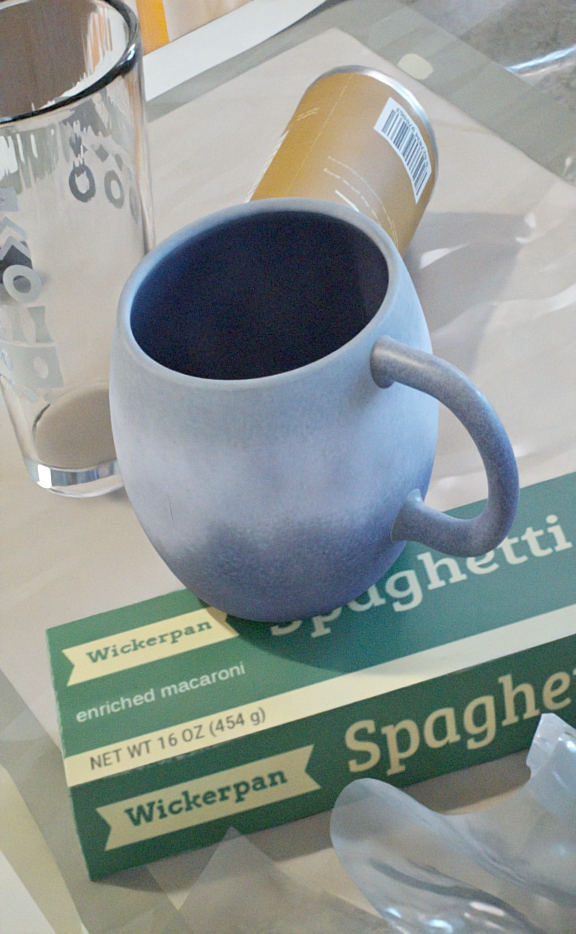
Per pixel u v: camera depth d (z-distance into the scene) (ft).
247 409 2.130
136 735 2.226
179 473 2.181
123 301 2.268
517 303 2.885
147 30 8.281
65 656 2.333
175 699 2.256
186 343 2.433
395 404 2.185
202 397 2.141
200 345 2.446
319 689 2.232
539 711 2.269
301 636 2.295
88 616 2.376
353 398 2.149
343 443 2.154
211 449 2.152
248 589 2.236
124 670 2.302
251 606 2.263
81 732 2.242
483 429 2.101
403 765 2.265
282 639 2.296
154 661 2.305
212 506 2.178
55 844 2.303
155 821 2.234
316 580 2.228
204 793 2.229
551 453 2.647
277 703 2.227
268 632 2.308
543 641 2.229
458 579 2.320
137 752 2.208
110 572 2.619
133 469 2.241
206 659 2.293
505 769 2.280
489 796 2.255
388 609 2.303
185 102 3.425
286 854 2.243
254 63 3.482
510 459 2.113
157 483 2.210
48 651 2.345
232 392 2.129
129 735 2.228
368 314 2.409
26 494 2.757
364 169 2.795
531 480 2.616
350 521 2.194
